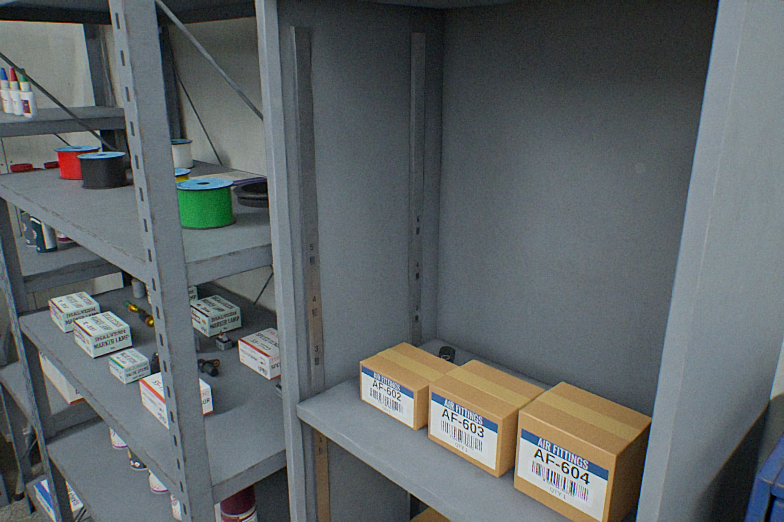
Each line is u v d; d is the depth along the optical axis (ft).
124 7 2.041
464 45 2.856
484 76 2.814
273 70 2.260
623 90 2.362
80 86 6.912
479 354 3.239
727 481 2.020
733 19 1.126
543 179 2.711
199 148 5.170
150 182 2.241
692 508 1.733
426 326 3.363
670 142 2.278
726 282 1.440
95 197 3.635
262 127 4.396
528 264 2.876
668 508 1.536
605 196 2.516
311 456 2.939
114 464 4.774
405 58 2.783
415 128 2.899
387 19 2.652
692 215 1.259
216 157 4.991
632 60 2.311
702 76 2.148
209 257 2.507
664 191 2.336
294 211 2.528
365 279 2.927
